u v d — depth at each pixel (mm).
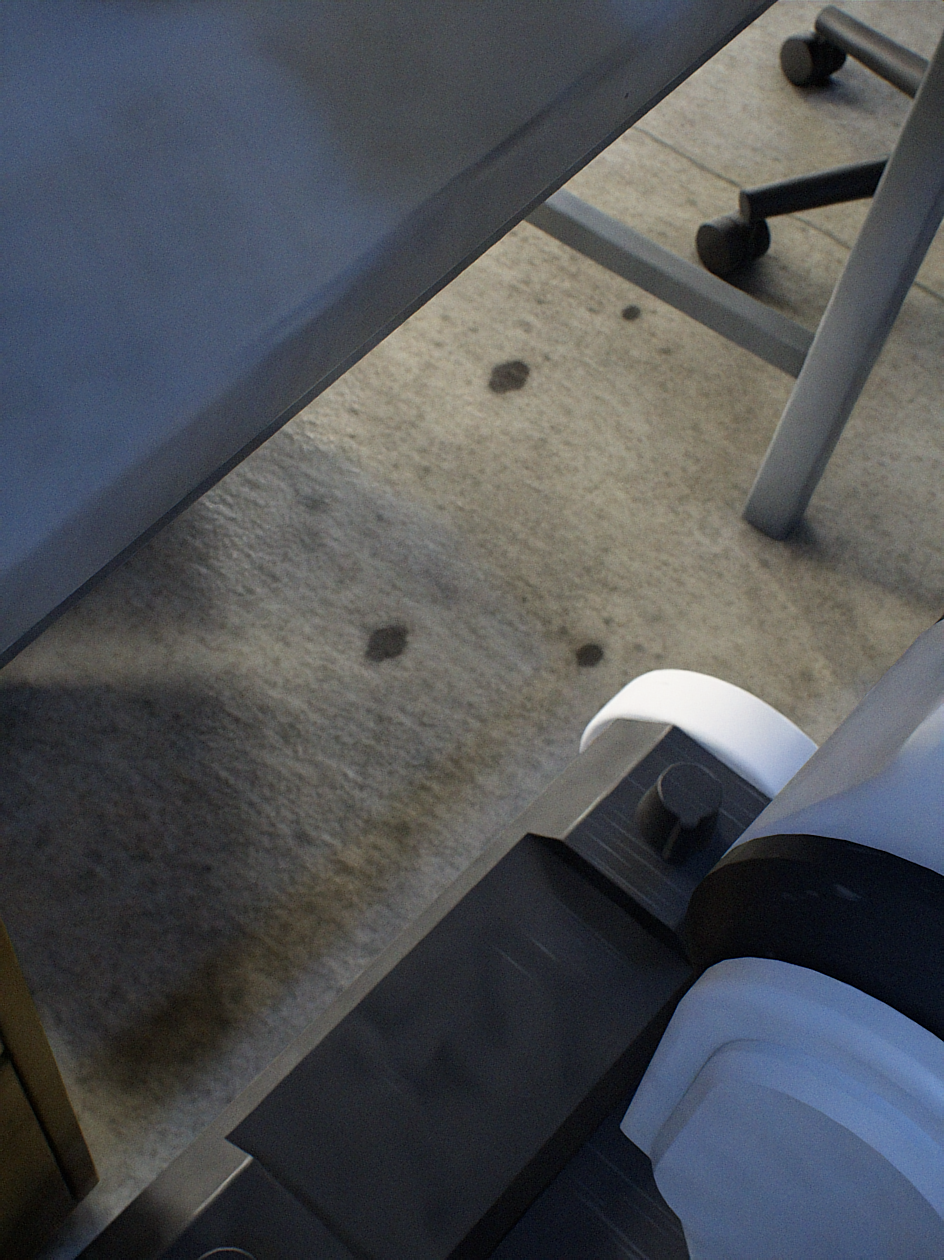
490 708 1173
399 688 1175
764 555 1275
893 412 1375
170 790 1112
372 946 1062
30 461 309
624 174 1514
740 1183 420
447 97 381
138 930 1053
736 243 1413
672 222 1483
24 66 373
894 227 1011
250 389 335
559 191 1211
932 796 343
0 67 372
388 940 1065
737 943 394
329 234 351
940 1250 363
